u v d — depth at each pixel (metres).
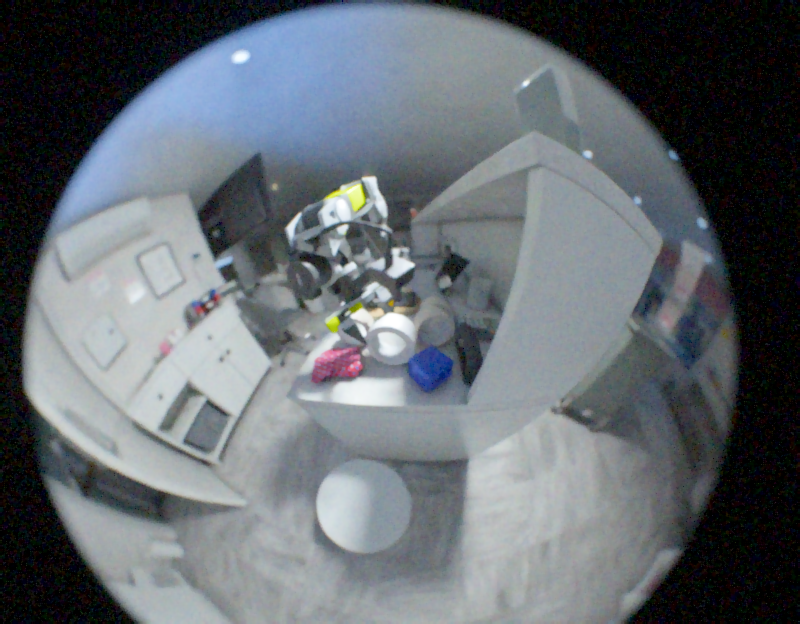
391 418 0.327
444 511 0.566
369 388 0.318
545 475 0.507
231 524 0.450
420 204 3.415
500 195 0.119
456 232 0.757
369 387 0.320
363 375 0.345
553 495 0.398
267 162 0.645
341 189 0.215
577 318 0.099
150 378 0.341
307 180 1.444
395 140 0.775
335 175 1.543
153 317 0.453
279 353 1.769
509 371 0.180
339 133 0.562
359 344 0.414
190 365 0.654
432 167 1.480
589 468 0.362
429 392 0.284
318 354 0.423
